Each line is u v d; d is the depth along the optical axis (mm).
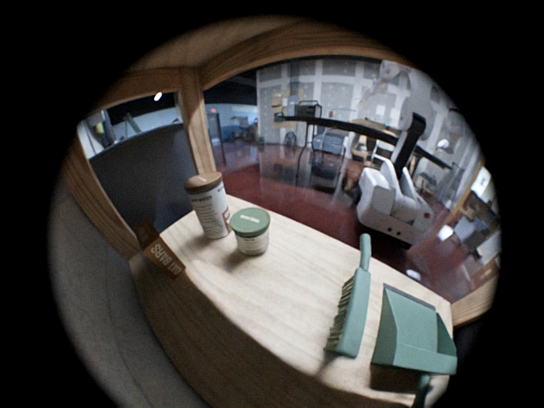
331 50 78
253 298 280
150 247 212
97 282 118
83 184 113
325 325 235
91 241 148
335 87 1984
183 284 291
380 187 588
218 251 370
